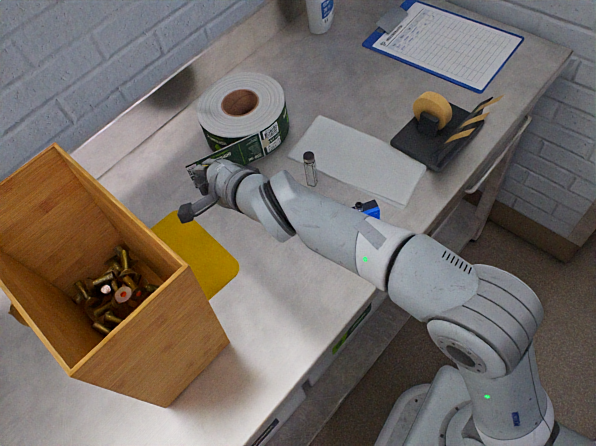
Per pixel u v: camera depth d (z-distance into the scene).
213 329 0.744
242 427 0.758
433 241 0.468
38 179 0.716
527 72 1.097
